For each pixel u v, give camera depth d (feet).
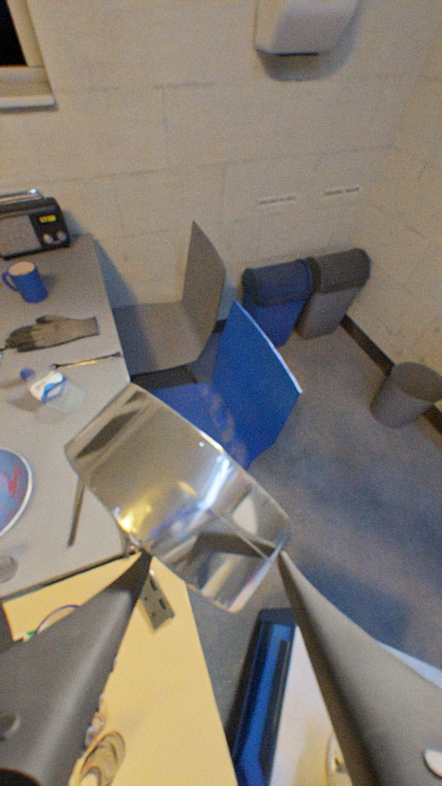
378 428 4.994
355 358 5.948
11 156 3.206
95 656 0.258
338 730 0.235
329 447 4.770
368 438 4.878
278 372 2.352
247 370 2.818
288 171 4.285
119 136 3.375
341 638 0.289
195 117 3.471
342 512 4.174
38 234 3.391
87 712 0.228
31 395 2.346
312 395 5.382
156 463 0.403
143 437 0.424
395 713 0.217
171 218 4.245
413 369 4.775
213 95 3.374
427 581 3.698
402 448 4.780
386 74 3.775
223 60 3.183
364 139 4.296
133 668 1.413
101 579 1.624
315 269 5.117
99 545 1.722
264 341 2.469
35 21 2.603
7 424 2.188
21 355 2.599
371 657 0.267
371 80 3.770
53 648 0.259
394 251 4.864
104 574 1.638
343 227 5.348
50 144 3.236
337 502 4.255
